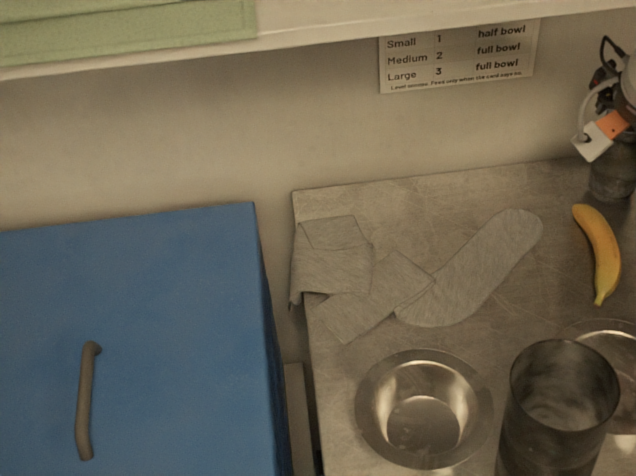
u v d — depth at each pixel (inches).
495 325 43.29
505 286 44.88
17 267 47.29
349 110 46.69
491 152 50.19
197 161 48.20
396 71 44.88
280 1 32.58
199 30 31.34
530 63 45.46
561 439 31.05
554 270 45.39
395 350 42.65
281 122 46.79
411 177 50.66
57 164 47.24
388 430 39.65
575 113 48.66
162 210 50.73
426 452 38.81
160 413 40.62
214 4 32.41
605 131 40.65
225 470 38.47
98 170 47.89
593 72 46.61
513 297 44.38
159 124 45.97
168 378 41.89
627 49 45.71
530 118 48.56
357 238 47.59
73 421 40.61
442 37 43.62
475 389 38.52
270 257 54.87
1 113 44.31
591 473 34.70
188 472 38.51
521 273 45.39
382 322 43.83
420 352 39.98
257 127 46.86
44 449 39.72
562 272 45.27
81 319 44.62
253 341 43.05
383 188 50.19
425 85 45.78
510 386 31.86
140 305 45.00
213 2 32.50
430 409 40.25
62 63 31.35
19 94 43.57
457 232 47.58
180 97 44.81
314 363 42.43
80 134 45.88
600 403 33.89
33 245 48.31
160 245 47.73
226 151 47.89
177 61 43.15
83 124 45.41
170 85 44.18
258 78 44.46
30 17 32.17
